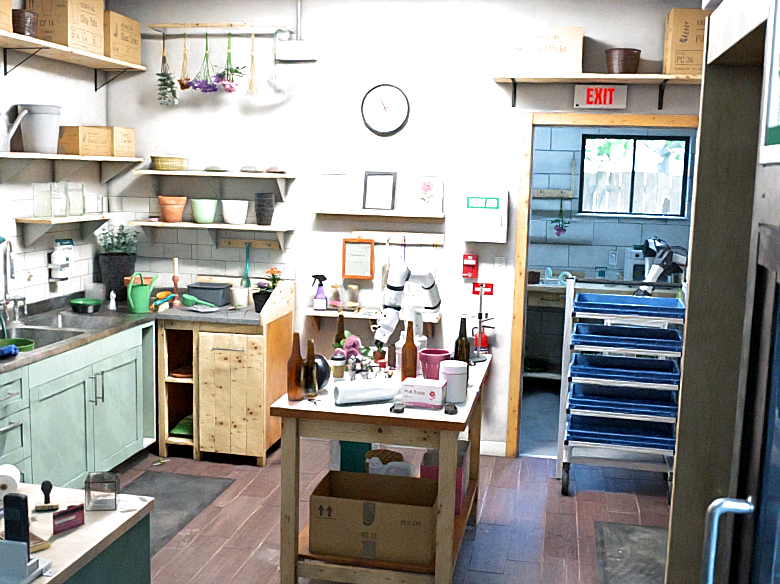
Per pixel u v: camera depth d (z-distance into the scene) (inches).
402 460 160.62
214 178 222.62
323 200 220.19
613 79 196.59
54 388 167.39
